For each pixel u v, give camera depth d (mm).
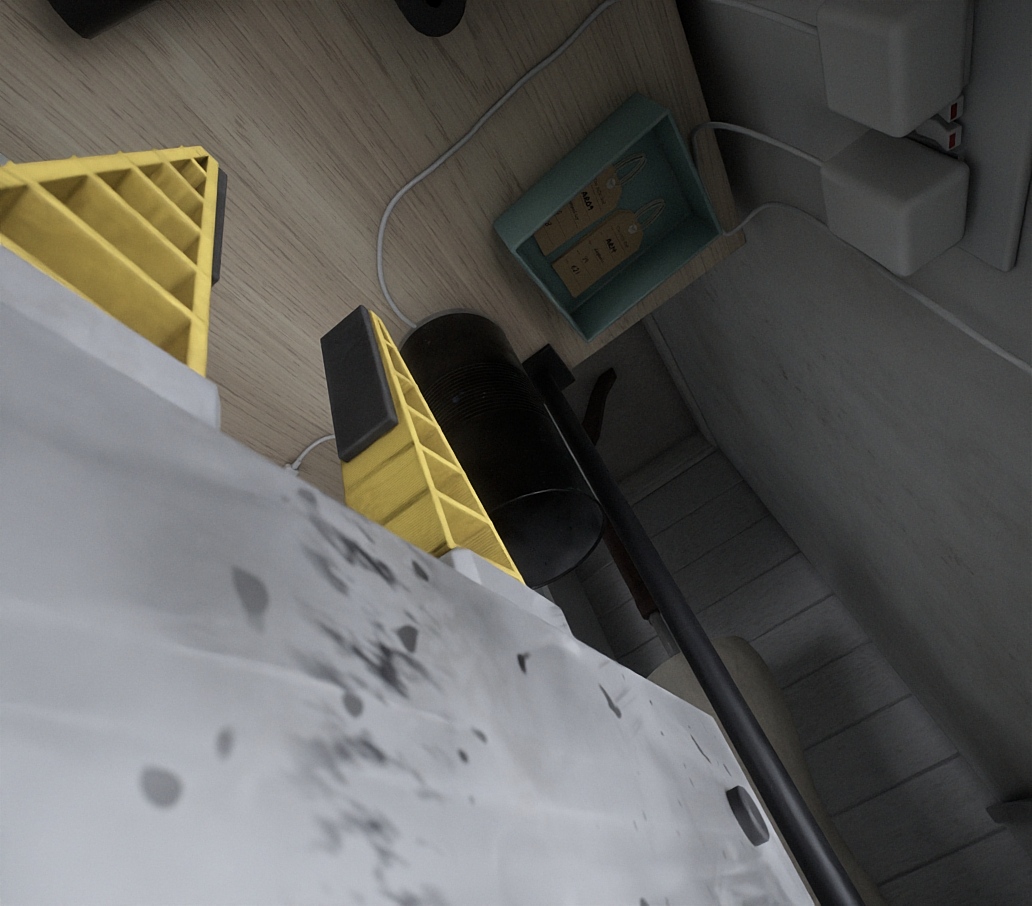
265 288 391
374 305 426
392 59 322
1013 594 477
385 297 424
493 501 320
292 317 412
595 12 333
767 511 1656
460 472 89
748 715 306
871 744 1281
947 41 195
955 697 914
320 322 422
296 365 440
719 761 71
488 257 427
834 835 822
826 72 231
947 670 854
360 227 383
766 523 1641
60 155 304
